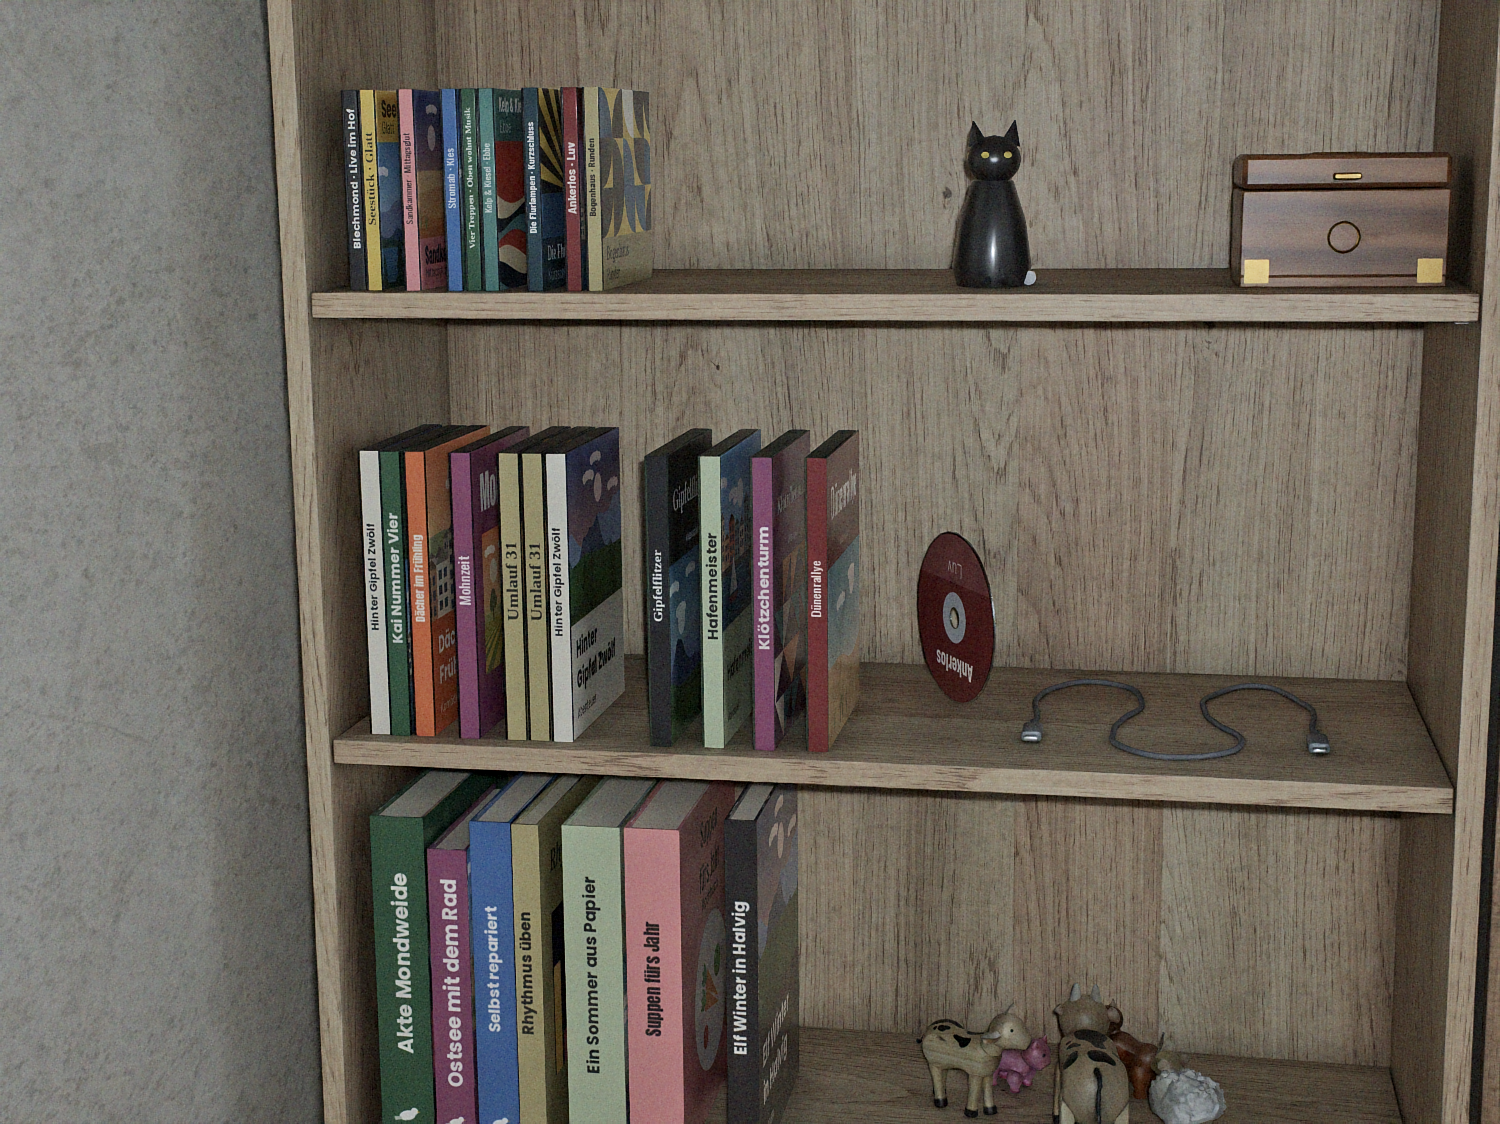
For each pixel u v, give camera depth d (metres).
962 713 1.461
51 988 1.301
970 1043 1.502
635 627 1.640
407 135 1.346
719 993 1.552
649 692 1.382
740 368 1.587
